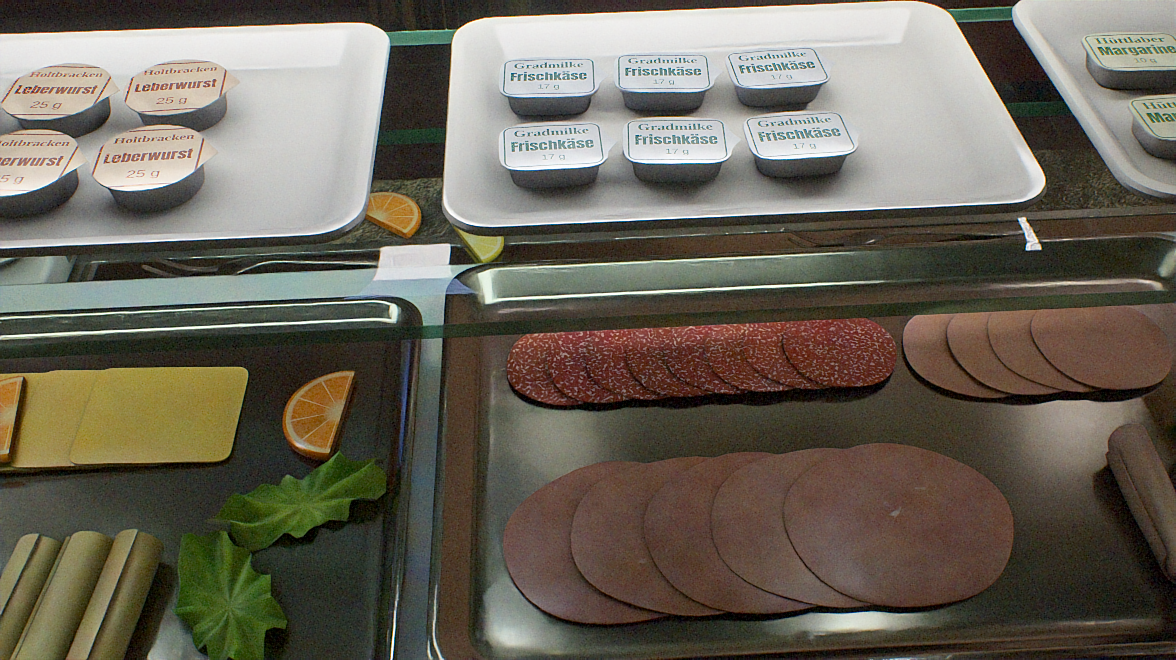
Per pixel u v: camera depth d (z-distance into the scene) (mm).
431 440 699
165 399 717
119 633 581
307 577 626
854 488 657
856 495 653
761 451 688
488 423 707
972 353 737
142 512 660
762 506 648
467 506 656
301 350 756
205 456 685
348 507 650
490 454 688
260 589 614
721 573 618
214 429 701
